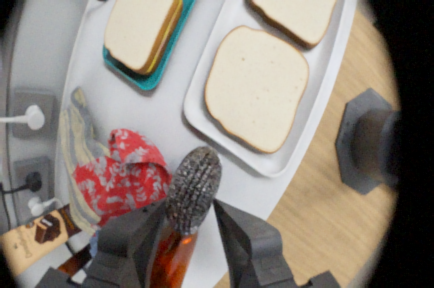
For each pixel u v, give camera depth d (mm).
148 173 184
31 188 212
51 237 190
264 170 140
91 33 216
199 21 156
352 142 213
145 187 183
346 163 223
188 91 155
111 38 164
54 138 270
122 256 58
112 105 209
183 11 157
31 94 177
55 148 281
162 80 178
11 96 149
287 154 134
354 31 190
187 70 167
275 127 130
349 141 217
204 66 153
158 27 142
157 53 159
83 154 194
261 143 136
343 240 237
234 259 87
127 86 197
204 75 155
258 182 154
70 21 199
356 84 206
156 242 102
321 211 256
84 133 198
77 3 193
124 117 203
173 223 108
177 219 107
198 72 152
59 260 272
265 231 65
